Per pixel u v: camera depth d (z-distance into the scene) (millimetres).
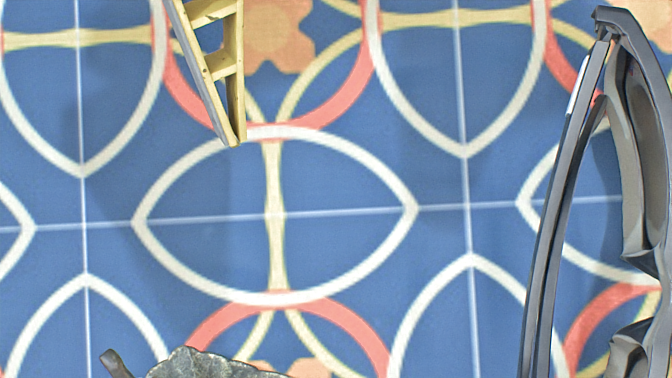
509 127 473
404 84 474
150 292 469
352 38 476
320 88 475
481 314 467
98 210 472
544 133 473
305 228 471
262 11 477
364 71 475
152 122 474
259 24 477
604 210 470
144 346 468
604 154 472
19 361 468
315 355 467
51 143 474
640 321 431
